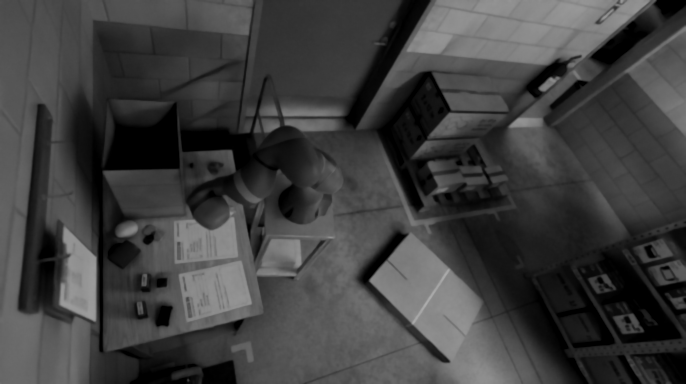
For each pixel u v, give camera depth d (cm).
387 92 313.3
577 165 461.9
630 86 408.3
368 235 295.7
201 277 149.3
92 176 144.1
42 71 102.8
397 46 272.6
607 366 276.3
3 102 77.3
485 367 271.0
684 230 256.6
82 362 107.1
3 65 79.7
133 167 163.6
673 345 234.1
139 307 129.8
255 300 152.3
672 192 384.2
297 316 242.5
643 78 396.8
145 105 137.4
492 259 329.0
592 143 451.0
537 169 426.6
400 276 274.4
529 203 388.8
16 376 69.7
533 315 312.2
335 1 232.7
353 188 315.4
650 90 392.2
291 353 229.2
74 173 120.6
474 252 325.8
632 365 256.9
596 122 444.3
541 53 325.9
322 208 179.0
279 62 266.8
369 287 269.4
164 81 232.5
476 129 318.8
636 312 257.3
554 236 375.3
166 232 153.9
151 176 125.9
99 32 191.0
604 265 271.8
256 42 224.1
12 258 72.9
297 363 227.4
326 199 173.6
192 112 266.2
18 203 78.2
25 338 74.6
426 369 254.4
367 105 324.9
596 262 275.0
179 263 149.2
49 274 90.2
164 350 193.3
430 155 342.9
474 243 331.4
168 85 236.5
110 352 140.2
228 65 235.8
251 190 112.2
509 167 409.5
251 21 210.8
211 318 142.8
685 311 238.3
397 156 352.7
